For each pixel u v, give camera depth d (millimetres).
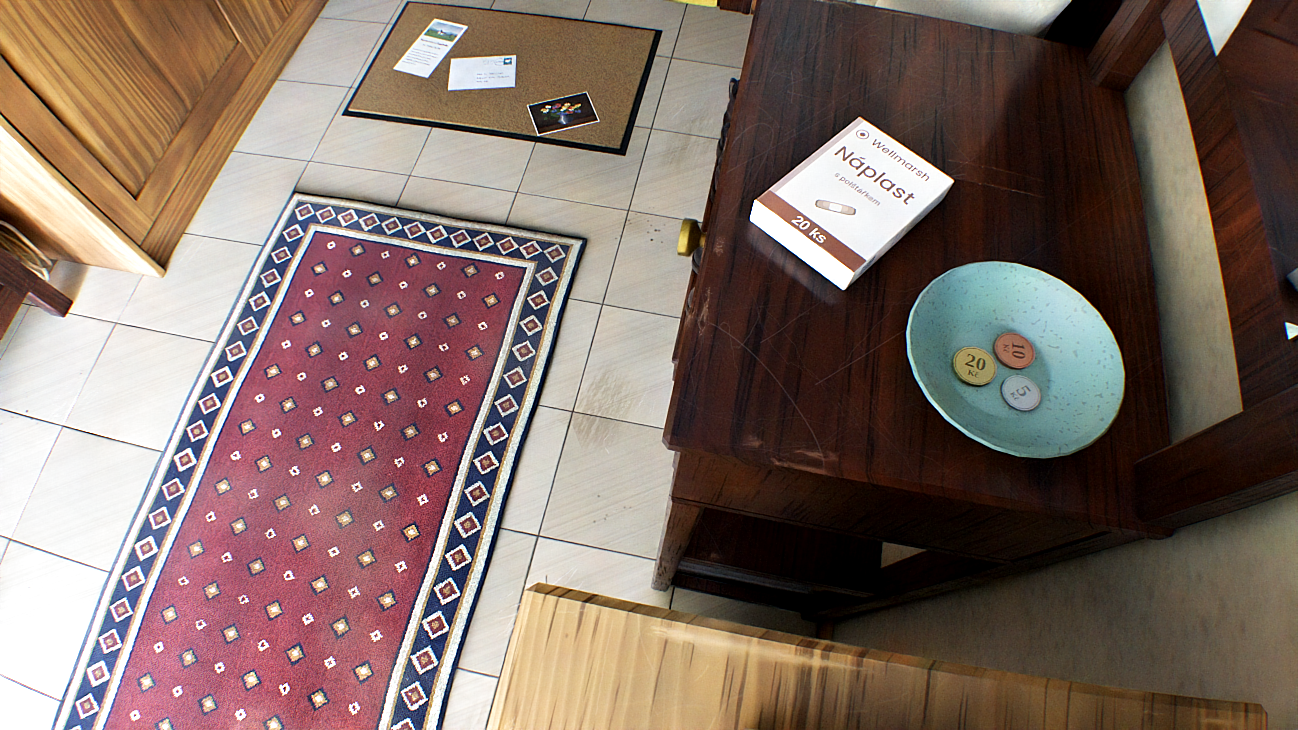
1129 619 422
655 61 1723
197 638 1154
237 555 1215
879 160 445
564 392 1356
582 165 1585
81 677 1113
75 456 1293
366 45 1752
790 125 486
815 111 492
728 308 425
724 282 433
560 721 274
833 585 808
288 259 1467
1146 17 445
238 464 1284
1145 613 407
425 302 1429
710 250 441
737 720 274
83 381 1360
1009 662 562
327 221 1506
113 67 1196
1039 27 560
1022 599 567
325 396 1342
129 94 1251
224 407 1329
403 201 1541
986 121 491
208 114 1482
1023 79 510
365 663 1144
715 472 443
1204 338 406
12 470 1278
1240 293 332
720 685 280
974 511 410
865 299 429
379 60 1713
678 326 1416
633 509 1262
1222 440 315
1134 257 444
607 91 1665
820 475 387
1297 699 274
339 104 1666
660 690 279
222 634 1158
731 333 418
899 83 505
